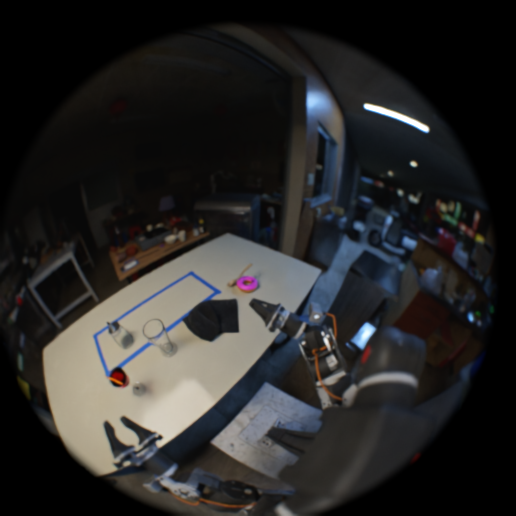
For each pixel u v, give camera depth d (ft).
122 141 7.237
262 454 1.257
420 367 0.295
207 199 5.974
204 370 1.535
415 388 0.235
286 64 1.381
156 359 1.564
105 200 8.830
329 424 0.389
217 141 11.425
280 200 8.847
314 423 1.618
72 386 0.809
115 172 8.324
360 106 3.564
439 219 2.138
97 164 6.562
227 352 1.737
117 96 2.010
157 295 2.439
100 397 0.924
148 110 5.042
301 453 0.441
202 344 1.806
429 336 2.516
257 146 10.176
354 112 4.600
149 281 2.717
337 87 2.714
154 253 4.043
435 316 2.124
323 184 6.472
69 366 1.022
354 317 3.330
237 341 1.862
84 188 6.686
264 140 9.528
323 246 6.979
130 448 0.290
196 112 7.659
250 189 11.362
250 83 3.954
